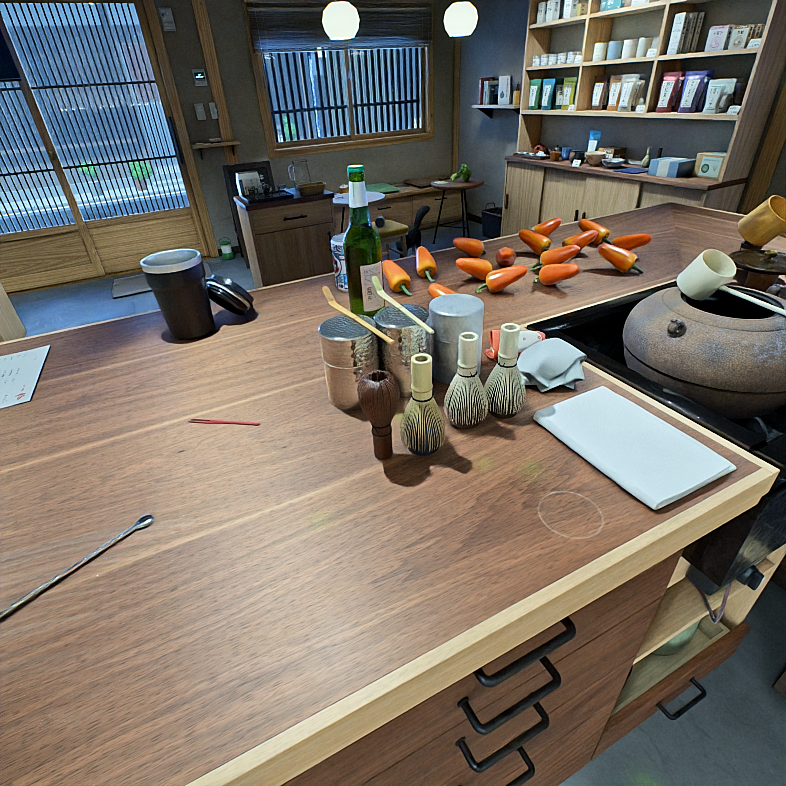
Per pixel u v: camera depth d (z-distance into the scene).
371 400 0.503
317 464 0.565
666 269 1.042
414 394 0.534
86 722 0.343
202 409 0.678
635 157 3.299
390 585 0.423
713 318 0.678
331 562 0.447
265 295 1.044
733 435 0.558
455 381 0.584
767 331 0.649
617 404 0.607
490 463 0.550
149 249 4.377
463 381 0.575
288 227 2.801
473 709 0.551
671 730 1.119
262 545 0.468
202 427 0.641
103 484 0.556
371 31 4.235
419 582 0.424
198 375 0.761
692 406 0.610
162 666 0.374
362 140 4.673
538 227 1.238
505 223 4.234
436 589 0.417
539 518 0.478
